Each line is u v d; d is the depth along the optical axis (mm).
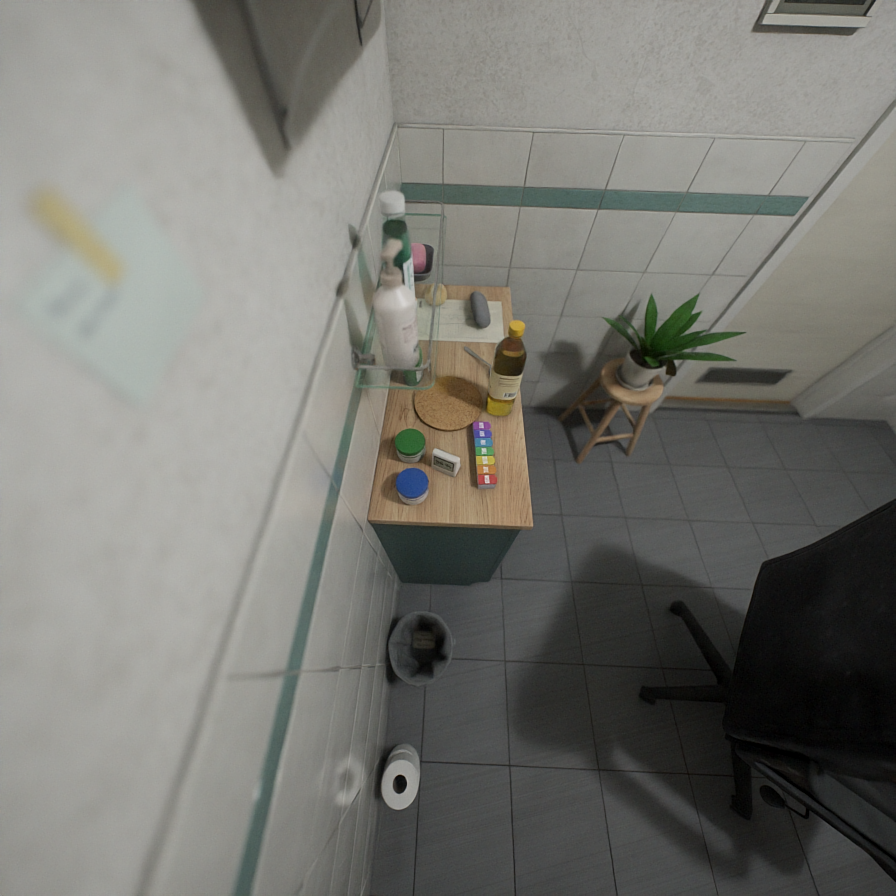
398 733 1204
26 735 158
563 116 934
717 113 917
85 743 185
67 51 164
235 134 288
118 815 206
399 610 1409
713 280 1299
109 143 185
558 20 795
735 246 1193
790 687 718
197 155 247
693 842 1076
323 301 495
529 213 1129
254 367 329
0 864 150
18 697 155
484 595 1444
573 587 1466
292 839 438
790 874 1043
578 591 1458
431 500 805
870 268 1347
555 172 1033
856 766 557
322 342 489
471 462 860
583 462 1789
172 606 241
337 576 580
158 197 216
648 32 805
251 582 321
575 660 1326
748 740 770
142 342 207
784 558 958
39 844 165
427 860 1047
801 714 659
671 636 1374
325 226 492
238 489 311
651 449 1837
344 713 658
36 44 152
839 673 622
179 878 244
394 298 507
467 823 1090
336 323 526
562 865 1046
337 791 632
